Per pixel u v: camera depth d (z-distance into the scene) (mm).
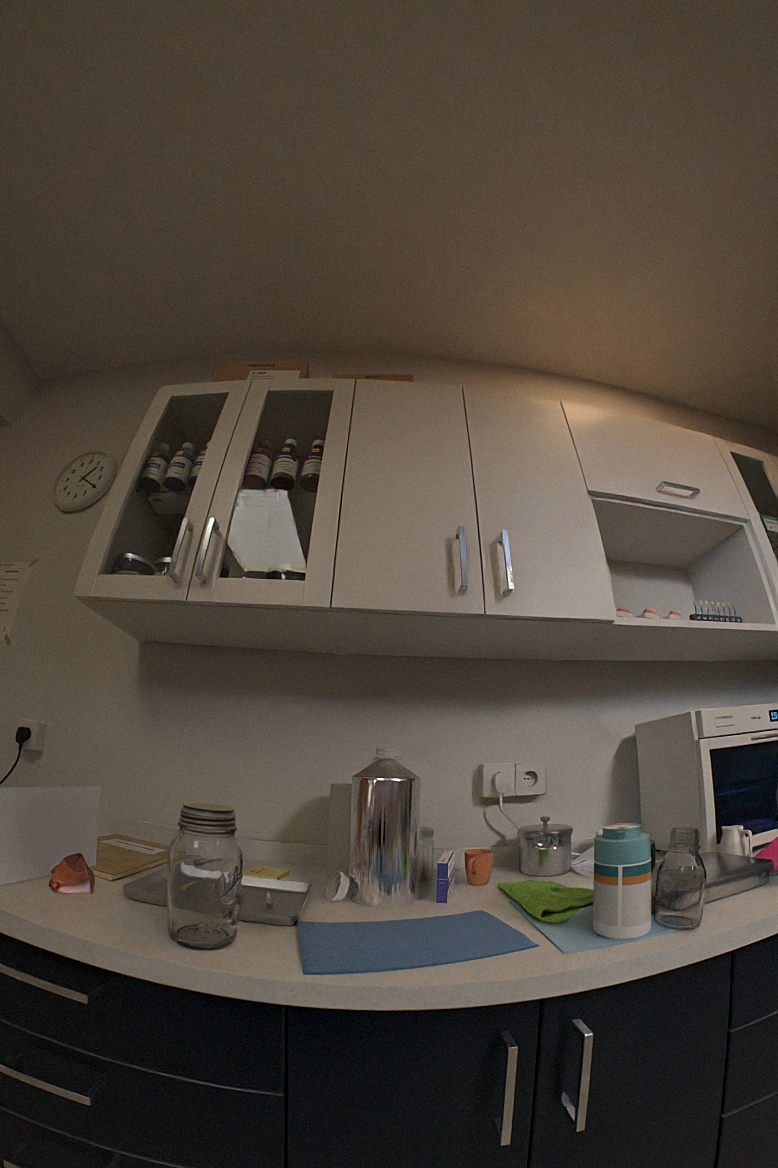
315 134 794
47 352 1412
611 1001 340
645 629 844
